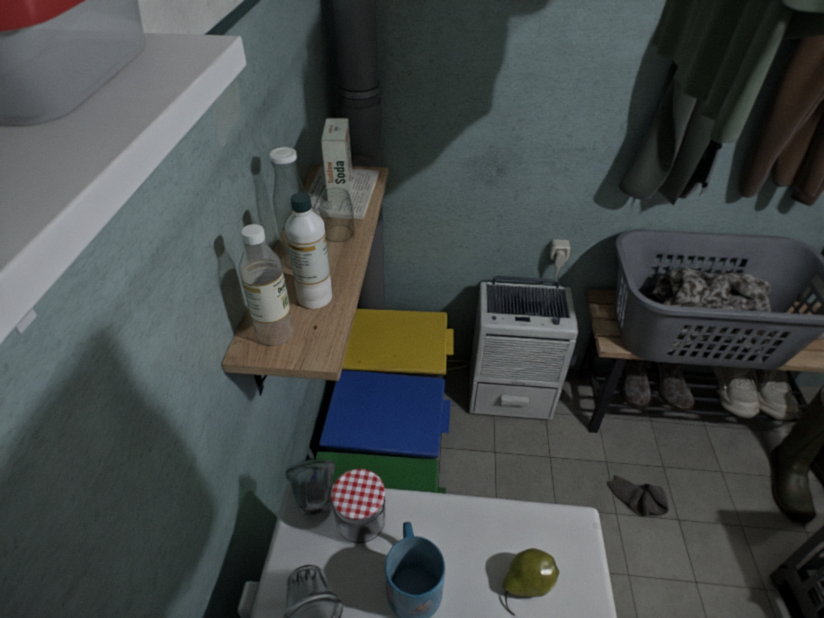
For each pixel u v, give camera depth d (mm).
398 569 880
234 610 1079
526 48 1508
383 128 1702
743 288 1737
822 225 1778
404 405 1664
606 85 1553
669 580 1707
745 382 1985
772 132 1508
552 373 1956
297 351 948
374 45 1447
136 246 656
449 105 1634
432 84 1598
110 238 605
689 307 1551
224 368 935
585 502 1894
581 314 2129
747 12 779
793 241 1781
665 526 1833
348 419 1627
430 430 1598
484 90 1595
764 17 728
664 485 1942
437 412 1645
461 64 1553
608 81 1545
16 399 487
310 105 1387
